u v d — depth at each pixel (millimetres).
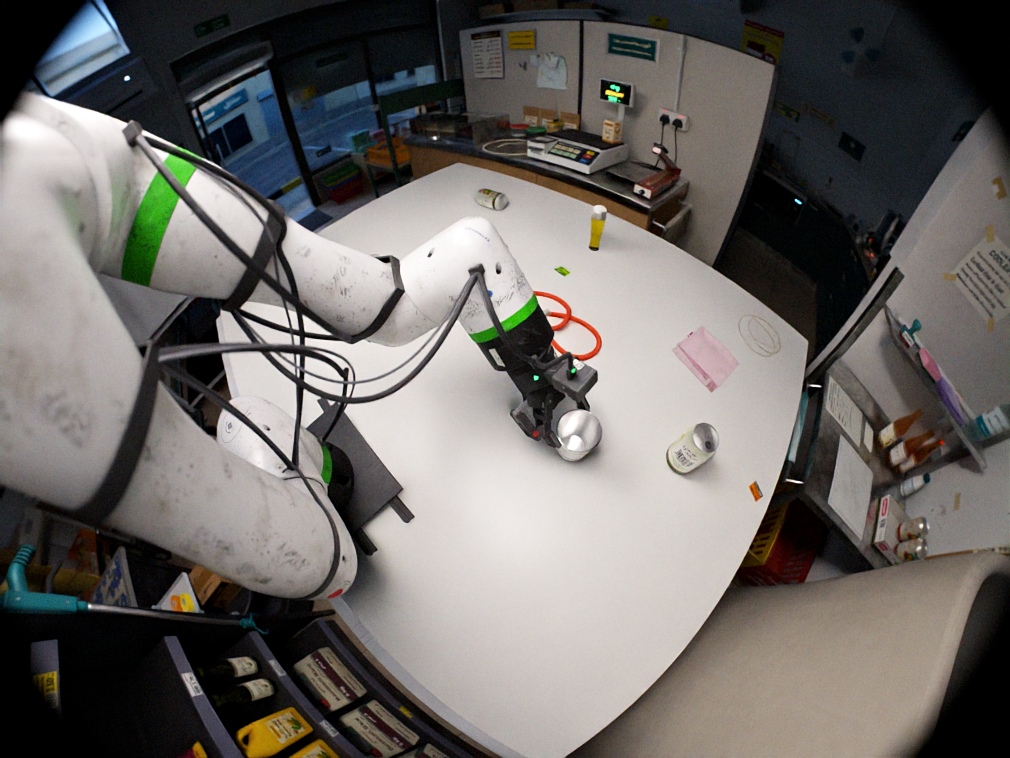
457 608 427
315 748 280
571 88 1216
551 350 435
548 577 452
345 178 2908
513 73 1325
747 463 521
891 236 819
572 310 756
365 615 413
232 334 803
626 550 465
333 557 251
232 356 749
